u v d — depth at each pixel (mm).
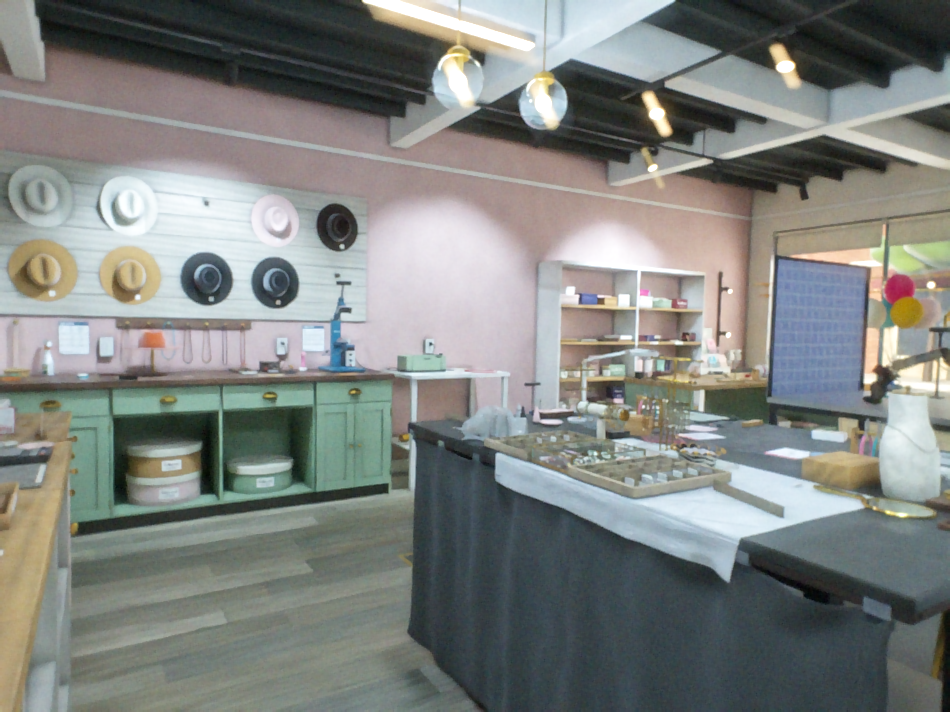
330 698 2155
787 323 4106
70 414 2545
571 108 4740
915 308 4582
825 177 6546
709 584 1312
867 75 3969
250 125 4567
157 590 2982
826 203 6809
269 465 4329
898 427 1518
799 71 4122
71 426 3611
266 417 4738
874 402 3794
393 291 5228
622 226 6519
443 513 2271
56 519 1284
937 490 1521
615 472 1605
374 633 2604
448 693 2195
